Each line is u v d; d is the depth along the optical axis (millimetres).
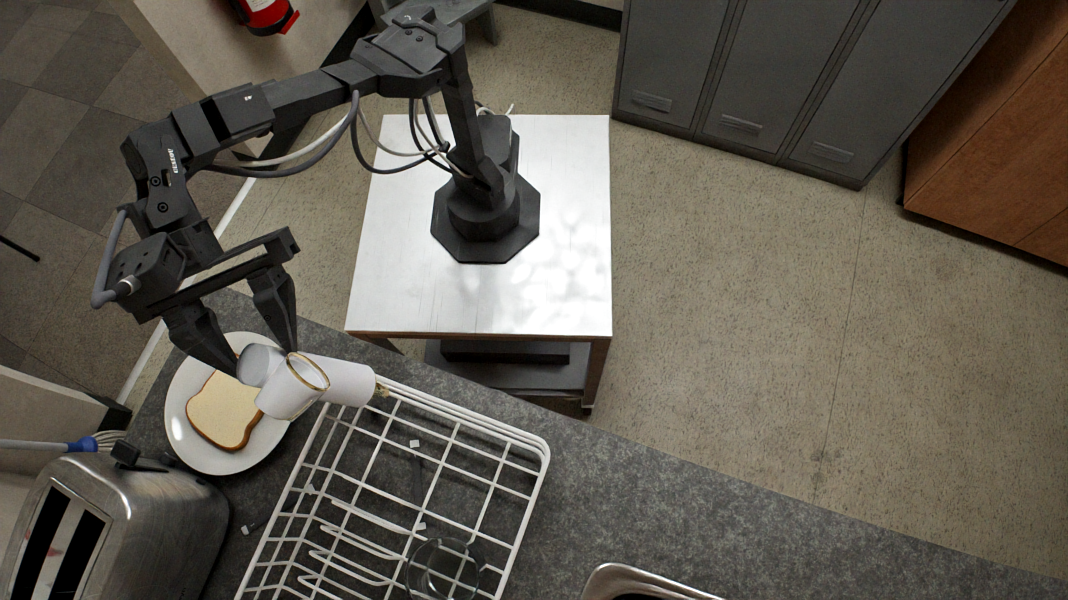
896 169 1921
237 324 791
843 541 657
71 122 2142
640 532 671
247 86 447
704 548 661
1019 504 1468
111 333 1763
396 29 621
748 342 1693
